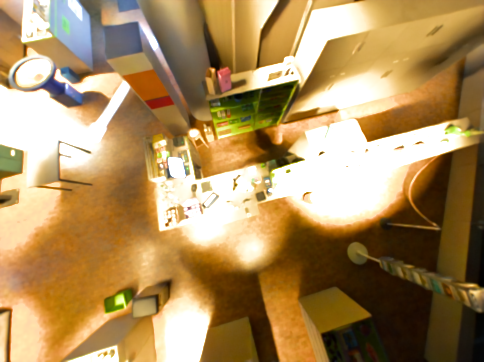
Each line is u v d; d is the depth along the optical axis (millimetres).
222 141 3910
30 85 3291
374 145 2277
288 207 3536
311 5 2088
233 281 3190
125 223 3450
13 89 4255
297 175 2666
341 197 3591
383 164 2210
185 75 2662
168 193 2645
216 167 3752
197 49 2302
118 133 3955
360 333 2287
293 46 2651
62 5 3906
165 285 3050
